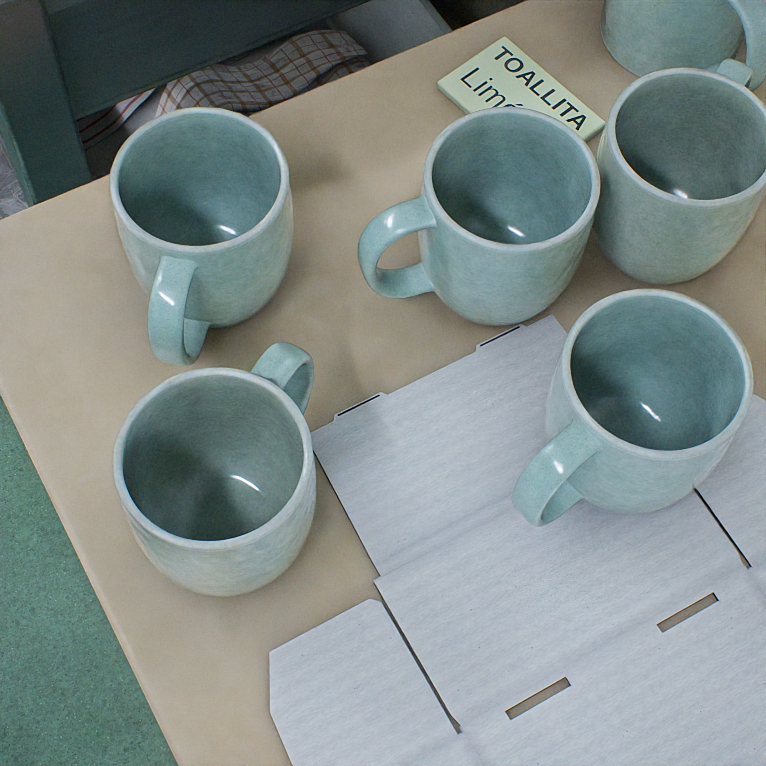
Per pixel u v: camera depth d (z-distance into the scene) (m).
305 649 0.606
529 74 0.762
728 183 0.699
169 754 1.328
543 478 0.566
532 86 0.758
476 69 0.763
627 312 0.605
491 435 0.659
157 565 0.576
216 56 0.857
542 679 0.603
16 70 0.720
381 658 0.605
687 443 0.644
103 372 0.672
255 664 0.606
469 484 0.646
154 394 0.566
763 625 0.618
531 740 0.590
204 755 0.586
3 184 1.400
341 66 1.376
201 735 0.590
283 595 0.621
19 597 1.399
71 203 0.719
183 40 0.829
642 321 0.614
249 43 0.863
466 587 0.622
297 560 0.629
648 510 0.614
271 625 0.614
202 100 1.343
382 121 0.751
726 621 0.618
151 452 0.601
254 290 0.643
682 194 0.721
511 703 0.598
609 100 0.763
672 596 0.623
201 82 1.366
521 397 0.669
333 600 0.621
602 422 0.656
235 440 0.627
